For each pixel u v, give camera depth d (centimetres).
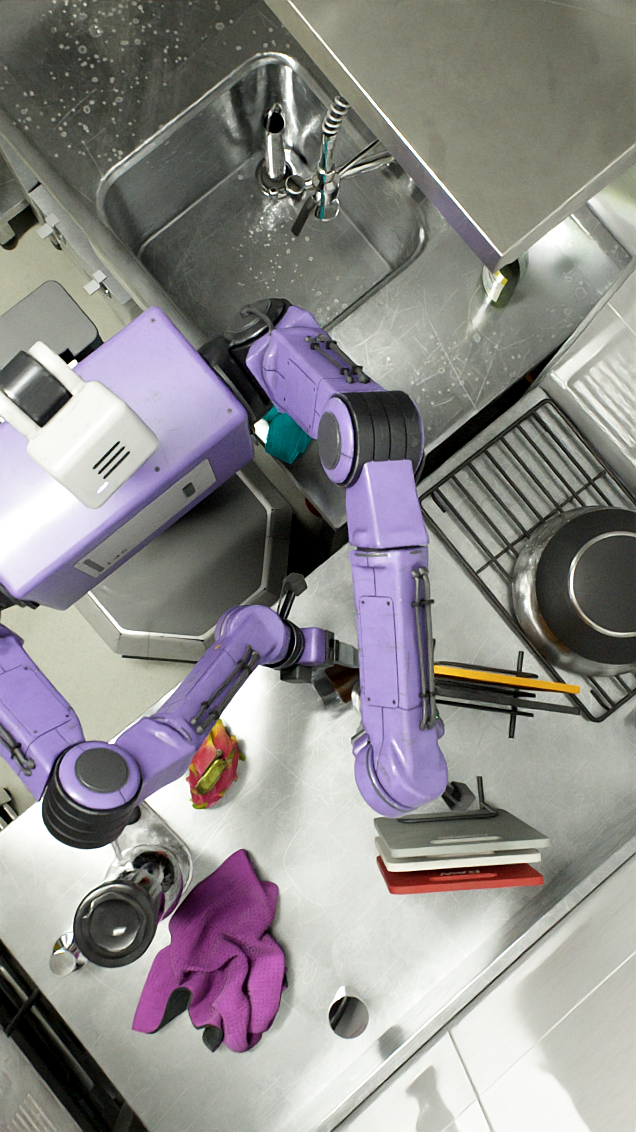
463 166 89.4
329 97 181.1
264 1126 164.9
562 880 166.3
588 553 160.0
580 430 179.6
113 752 118.0
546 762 171.6
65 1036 209.3
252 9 181.8
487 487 173.4
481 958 163.0
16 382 94.1
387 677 107.3
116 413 94.1
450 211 91.0
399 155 92.0
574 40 90.7
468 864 143.7
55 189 177.7
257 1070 165.6
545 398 177.3
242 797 169.4
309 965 167.3
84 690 254.0
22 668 123.4
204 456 126.8
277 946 163.7
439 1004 159.6
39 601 130.1
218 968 166.0
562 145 89.9
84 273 254.5
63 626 255.2
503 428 176.6
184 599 231.6
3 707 119.0
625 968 132.4
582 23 90.9
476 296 178.6
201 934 165.9
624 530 161.2
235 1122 164.8
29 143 178.3
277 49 181.4
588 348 156.0
